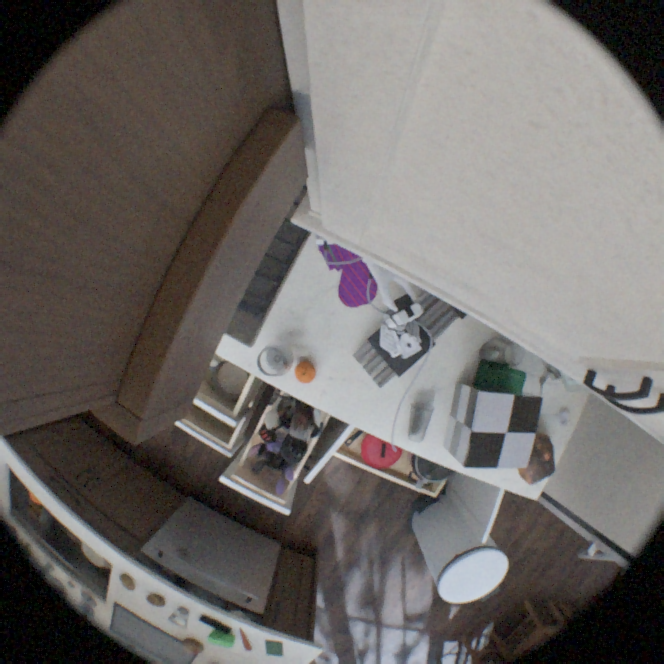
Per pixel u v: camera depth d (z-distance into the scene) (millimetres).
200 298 215
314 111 204
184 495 1852
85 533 948
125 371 203
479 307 464
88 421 1873
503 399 778
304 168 282
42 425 1383
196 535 1425
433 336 947
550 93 102
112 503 1268
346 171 277
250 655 926
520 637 1704
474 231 282
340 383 973
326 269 984
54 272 106
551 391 969
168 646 917
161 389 214
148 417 210
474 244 307
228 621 936
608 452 740
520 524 1841
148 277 186
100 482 1339
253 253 275
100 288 144
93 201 112
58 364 129
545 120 120
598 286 226
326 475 1863
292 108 247
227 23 113
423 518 1696
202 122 154
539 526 1839
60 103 66
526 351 975
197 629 932
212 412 1178
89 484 1263
